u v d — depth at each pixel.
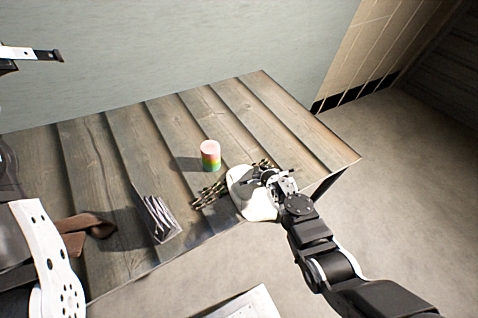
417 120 2.155
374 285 0.244
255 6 0.909
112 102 0.923
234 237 1.378
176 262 1.272
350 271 0.324
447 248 1.421
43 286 0.146
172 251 0.555
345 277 0.323
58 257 0.169
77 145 0.736
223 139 0.792
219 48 0.969
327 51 1.347
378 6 1.404
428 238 1.451
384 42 1.745
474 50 1.896
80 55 0.749
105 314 1.113
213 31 0.899
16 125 0.828
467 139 2.024
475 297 1.268
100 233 0.553
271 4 0.937
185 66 0.956
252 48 1.055
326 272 0.324
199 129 0.815
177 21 0.808
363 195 1.617
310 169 0.735
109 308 1.128
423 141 1.987
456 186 1.711
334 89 1.918
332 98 2.029
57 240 0.175
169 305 1.147
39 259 0.148
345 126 2.056
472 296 1.270
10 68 0.232
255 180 0.574
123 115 0.835
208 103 0.907
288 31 1.086
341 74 1.787
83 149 0.728
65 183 0.651
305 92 1.574
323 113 2.150
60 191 0.635
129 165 0.702
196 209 0.624
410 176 1.746
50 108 0.832
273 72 1.253
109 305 1.135
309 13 1.069
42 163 0.686
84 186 0.648
